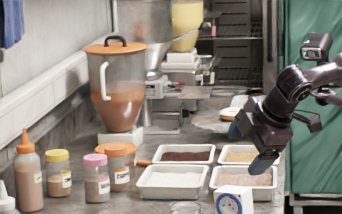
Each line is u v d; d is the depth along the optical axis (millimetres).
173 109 2964
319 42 1917
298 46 3848
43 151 2359
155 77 2703
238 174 2178
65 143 2585
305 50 1920
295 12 3810
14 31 1981
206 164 2236
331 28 3793
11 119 2015
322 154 3954
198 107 3069
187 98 2641
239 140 2498
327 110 3893
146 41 2626
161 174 2195
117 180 2122
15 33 1987
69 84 2534
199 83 3032
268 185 2074
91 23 2992
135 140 2514
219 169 2182
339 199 4057
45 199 2101
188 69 2960
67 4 2677
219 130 2409
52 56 2509
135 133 2516
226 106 3067
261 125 1395
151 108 2767
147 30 2617
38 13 2374
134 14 2609
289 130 1396
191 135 2672
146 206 2020
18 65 2200
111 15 3319
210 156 2281
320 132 3923
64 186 2105
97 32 3083
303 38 3838
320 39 1926
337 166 3959
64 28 2641
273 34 3910
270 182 2101
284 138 1395
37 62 2363
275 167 2157
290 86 1338
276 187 2008
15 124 2043
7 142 1986
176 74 2931
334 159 3955
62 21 2619
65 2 2654
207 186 2153
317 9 3800
